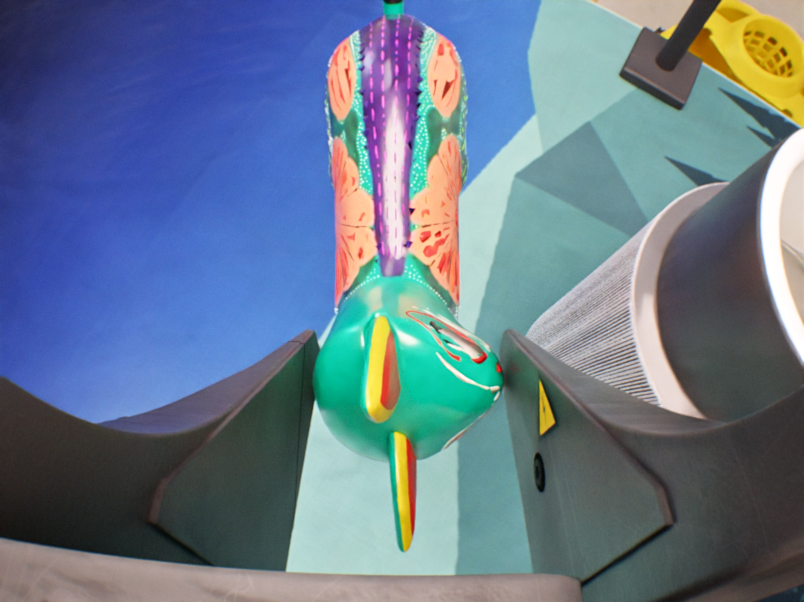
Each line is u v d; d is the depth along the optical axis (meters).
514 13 0.427
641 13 1.247
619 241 0.375
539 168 0.388
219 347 0.351
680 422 0.070
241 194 0.379
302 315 0.358
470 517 0.326
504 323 0.358
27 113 0.398
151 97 0.401
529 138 0.395
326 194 0.380
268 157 0.387
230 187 0.381
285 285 0.363
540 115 0.400
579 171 0.389
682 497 0.053
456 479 0.332
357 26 0.420
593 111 0.403
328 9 0.424
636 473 0.063
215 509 0.075
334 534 0.323
